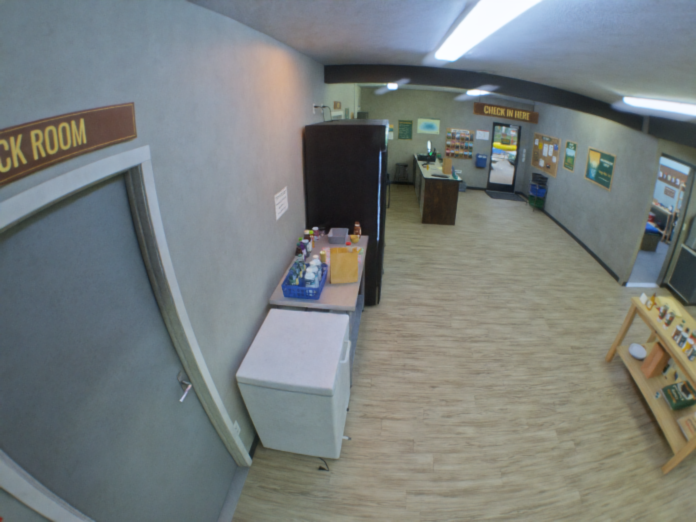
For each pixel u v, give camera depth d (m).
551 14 0.934
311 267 2.273
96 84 0.608
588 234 4.999
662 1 0.417
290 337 1.917
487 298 3.774
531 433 2.017
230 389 1.687
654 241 5.042
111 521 0.632
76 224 0.708
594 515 1.225
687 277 3.183
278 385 1.595
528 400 2.326
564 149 5.761
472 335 3.165
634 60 1.073
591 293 3.771
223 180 1.543
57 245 0.633
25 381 0.471
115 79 0.681
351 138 2.807
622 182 3.828
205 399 1.467
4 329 0.426
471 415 2.265
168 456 1.111
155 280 1.113
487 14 1.048
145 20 0.707
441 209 5.892
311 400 1.622
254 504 1.582
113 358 0.875
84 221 0.742
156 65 0.855
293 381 1.597
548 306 3.560
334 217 3.192
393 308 3.629
